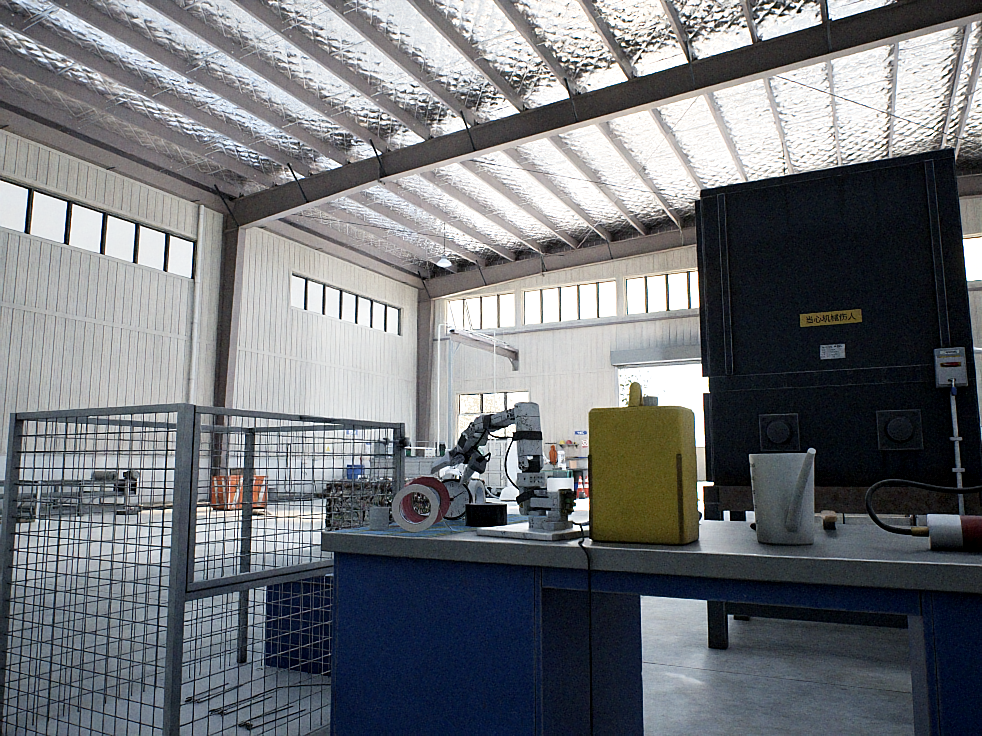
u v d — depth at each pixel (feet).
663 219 76.962
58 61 44.035
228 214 64.593
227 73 46.394
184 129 53.313
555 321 84.904
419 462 64.127
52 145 50.290
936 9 39.876
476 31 43.393
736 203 13.534
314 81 47.904
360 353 81.054
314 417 7.239
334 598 4.986
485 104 51.862
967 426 11.406
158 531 35.632
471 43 44.594
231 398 62.207
